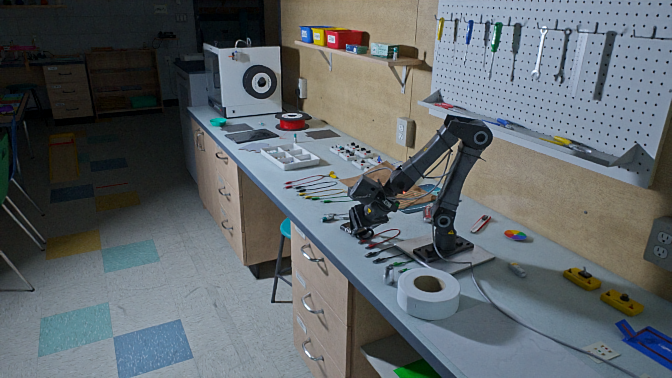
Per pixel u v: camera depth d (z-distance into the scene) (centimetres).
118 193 380.6
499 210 174.7
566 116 140.3
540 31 143.4
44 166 436.0
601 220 139.1
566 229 150.3
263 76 290.3
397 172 139.1
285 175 208.1
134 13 604.7
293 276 190.6
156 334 225.9
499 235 158.9
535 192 158.7
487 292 128.6
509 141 161.2
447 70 182.7
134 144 500.6
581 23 131.4
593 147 134.3
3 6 525.5
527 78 150.4
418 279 125.8
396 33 212.8
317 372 183.9
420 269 128.8
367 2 229.4
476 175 182.4
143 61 625.6
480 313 119.9
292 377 201.7
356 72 249.5
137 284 263.8
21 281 265.3
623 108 125.2
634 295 128.1
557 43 139.0
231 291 258.7
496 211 176.1
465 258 142.7
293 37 314.3
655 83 116.9
